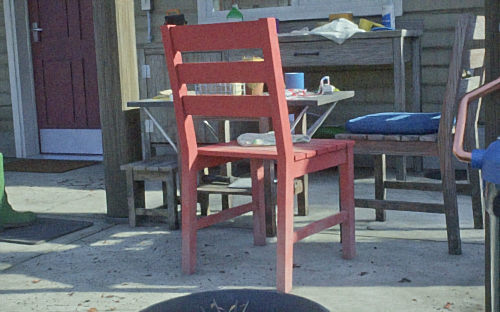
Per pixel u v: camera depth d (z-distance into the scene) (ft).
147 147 15.621
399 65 13.170
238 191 10.503
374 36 13.237
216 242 10.004
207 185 11.081
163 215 10.854
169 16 15.485
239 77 7.781
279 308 4.360
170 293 7.957
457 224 8.901
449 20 14.567
